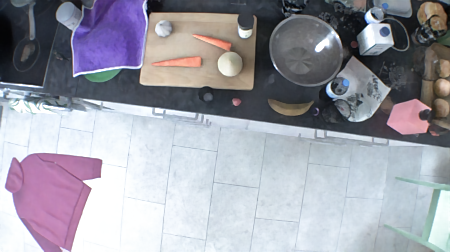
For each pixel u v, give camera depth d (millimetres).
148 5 842
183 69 802
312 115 813
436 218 1221
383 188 1679
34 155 1690
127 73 824
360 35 804
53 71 826
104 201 1676
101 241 1654
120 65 802
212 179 1688
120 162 1696
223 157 1699
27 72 822
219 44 786
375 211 1668
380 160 1694
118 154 1700
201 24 813
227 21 813
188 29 811
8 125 1716
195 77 800
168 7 841
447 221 1219
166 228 1663
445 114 769
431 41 834
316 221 1665
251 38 809
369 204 1672
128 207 1673
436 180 1681
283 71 795
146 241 1656
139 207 1674
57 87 821
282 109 783
